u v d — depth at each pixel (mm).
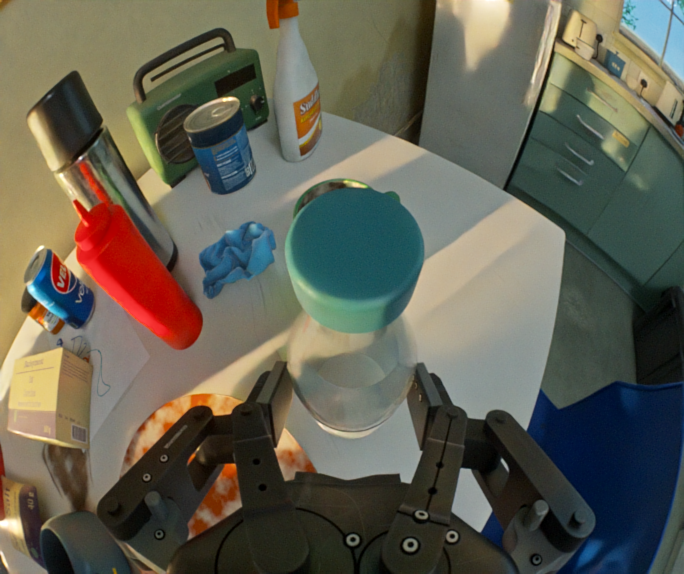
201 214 382
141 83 300
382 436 226
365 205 68
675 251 576
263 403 100
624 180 712
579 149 835
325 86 821
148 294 200
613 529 126
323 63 752
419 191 378
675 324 529
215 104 347
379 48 934
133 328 291
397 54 1064
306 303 62
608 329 929
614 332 914
